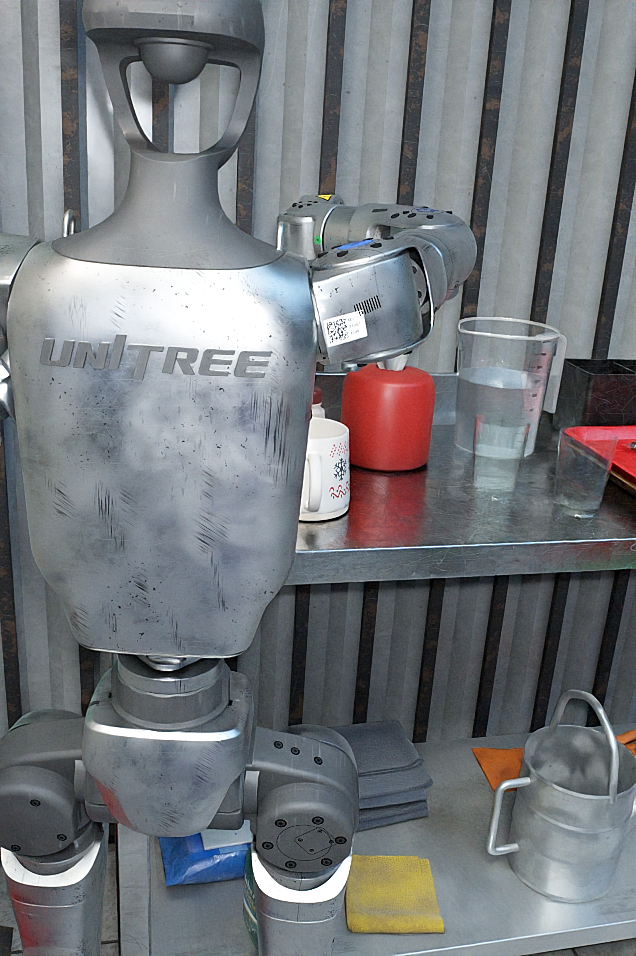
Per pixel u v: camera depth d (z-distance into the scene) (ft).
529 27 4.377
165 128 4.079
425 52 4.198
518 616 5.567
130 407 1.948
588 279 4.810
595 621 5.606
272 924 2.729
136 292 1.883
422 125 4.445
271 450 1.997
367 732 4.976
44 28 3.878
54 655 4.975
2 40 3.940
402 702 5.510
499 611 5.371
